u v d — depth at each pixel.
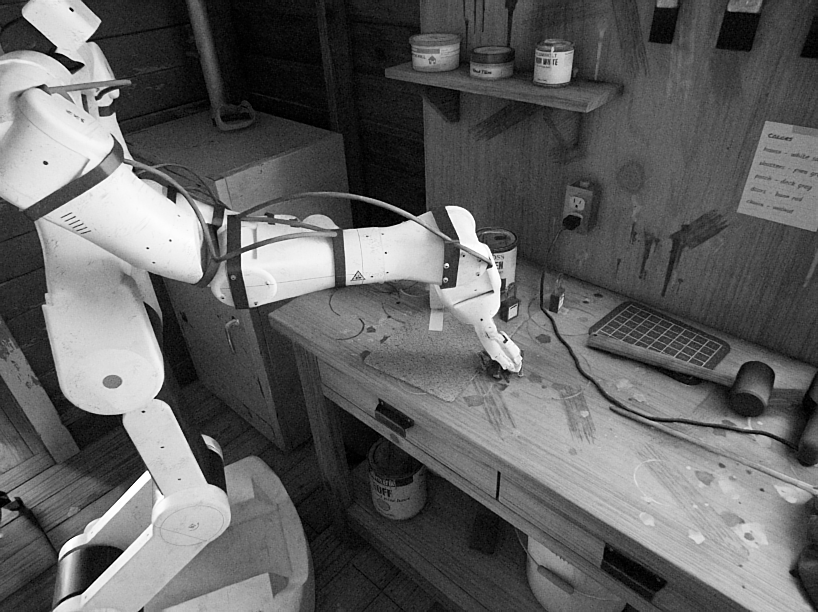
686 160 1.047
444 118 1.332
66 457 2.102
